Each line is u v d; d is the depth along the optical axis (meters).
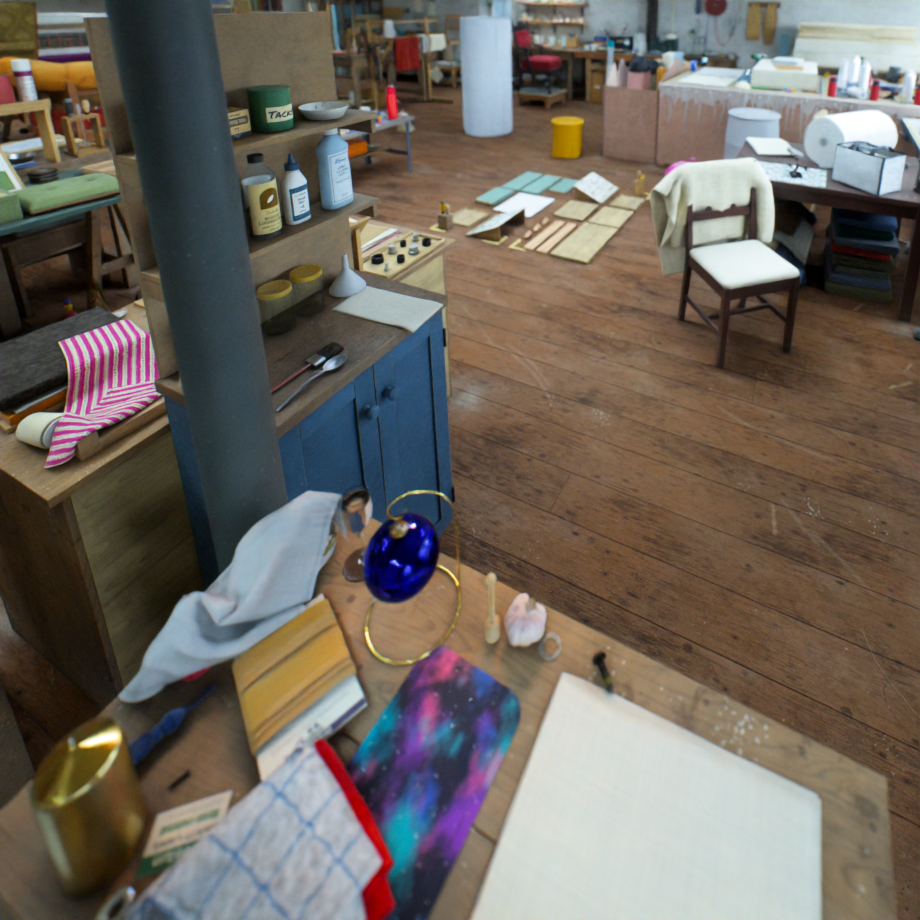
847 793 0.607
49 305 3.005
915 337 2.895
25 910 0.517
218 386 0.801
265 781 0.559
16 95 4.437
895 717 1.369
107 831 0.525
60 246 3.009
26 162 2.797
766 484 2.014
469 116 6.697
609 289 3.315
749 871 0.548
